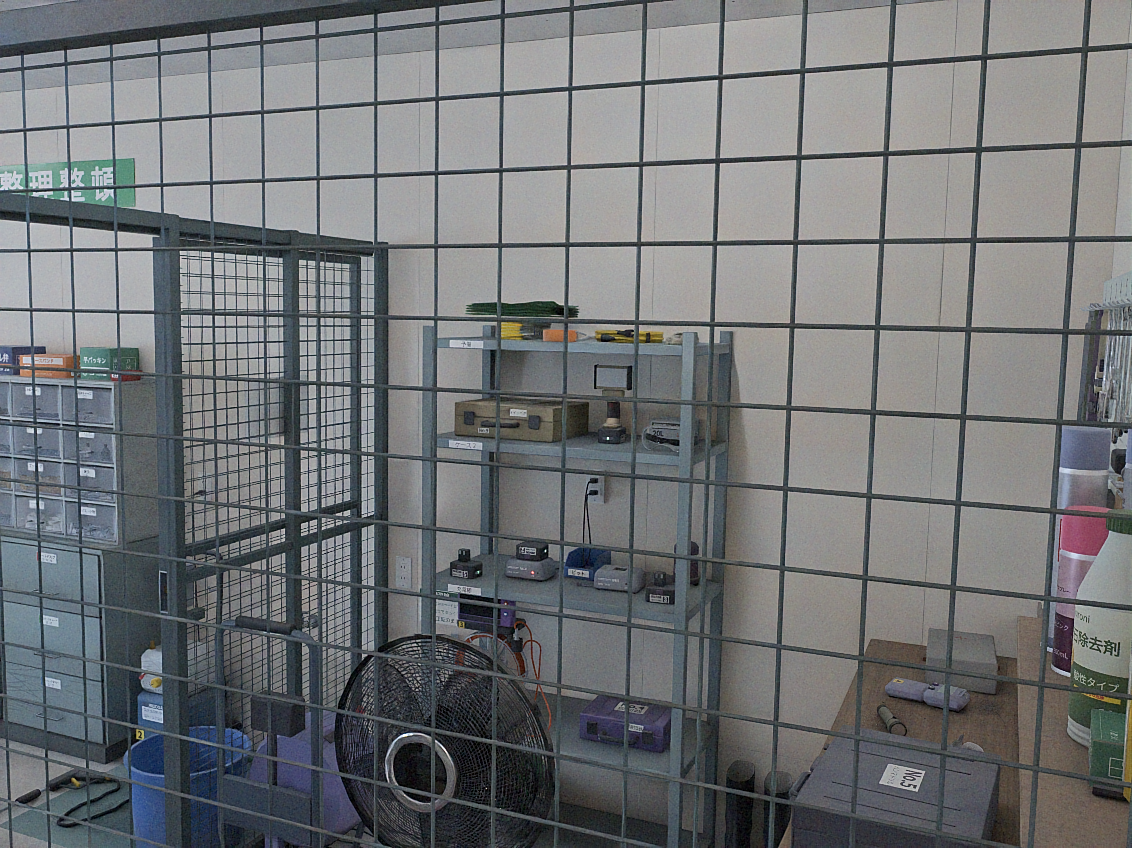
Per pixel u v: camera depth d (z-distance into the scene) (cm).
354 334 378.3
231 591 429.9
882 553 322.8
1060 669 125.3
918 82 306.7
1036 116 295.0
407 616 395.9
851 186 316.9
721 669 347.2
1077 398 297.1
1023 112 296.2
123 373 84.3
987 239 57.6
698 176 335.7
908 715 260.7
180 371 291.6
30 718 432.7
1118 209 283.8
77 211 256.6
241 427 420.2
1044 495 302.8
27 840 356.3
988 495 308.9
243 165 408.3
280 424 343.7
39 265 457.7
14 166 458.0
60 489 427.8
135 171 430.8
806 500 330.8
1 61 399.9
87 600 413.2
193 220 298.5
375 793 78.2
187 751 302.9
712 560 65.6
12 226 462.3
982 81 57.3
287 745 309.2
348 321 394.9
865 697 272.6
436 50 70.6
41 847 351.9
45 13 82.9
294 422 339.7
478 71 363.9
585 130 349.8
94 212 261.4
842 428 324.3
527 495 370.7
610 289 351.2
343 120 387.9
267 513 80.1
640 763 315.5
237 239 315.8
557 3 312.1
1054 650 126.5
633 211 345.6
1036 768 59.0
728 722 347.9
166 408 83.2
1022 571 307.0
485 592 329.2
